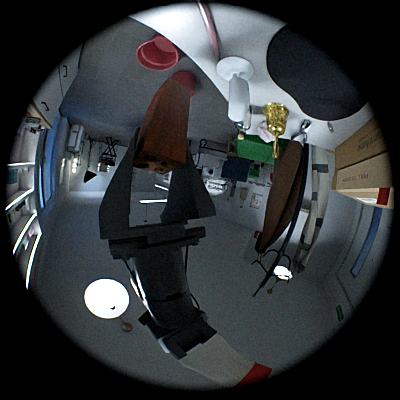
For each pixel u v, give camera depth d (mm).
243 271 1651
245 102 104
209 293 1152
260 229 1869
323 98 70
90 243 1307
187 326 84
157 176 7014
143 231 65
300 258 472
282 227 599
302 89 87
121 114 1660
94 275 824
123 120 1969
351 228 732
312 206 440
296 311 643
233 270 1669
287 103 148
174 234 79
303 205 1418
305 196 1395
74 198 2618
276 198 582
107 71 465
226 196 9031
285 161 509
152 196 5902
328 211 1115
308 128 178
